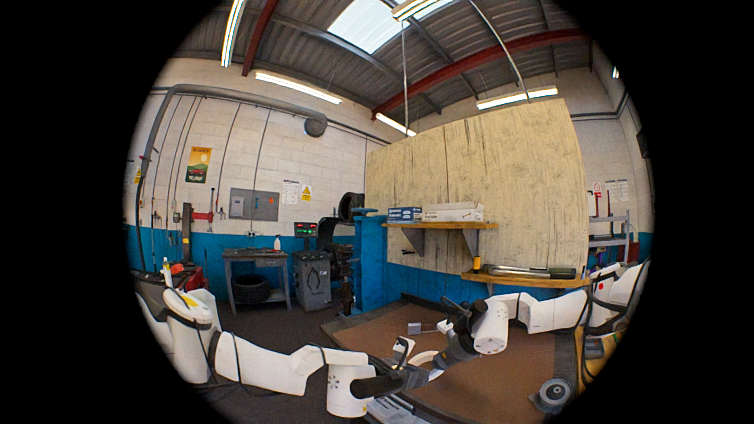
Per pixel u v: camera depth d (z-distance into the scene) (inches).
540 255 23.73
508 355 16.46
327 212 136.56
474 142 34.37
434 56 105.22
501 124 29.83
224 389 17.34
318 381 38.81
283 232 110.96
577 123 78.14
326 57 101.35
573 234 19.45
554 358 11.38
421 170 44.17
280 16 52.28
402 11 40.23
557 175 22.10
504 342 8.55
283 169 112.08
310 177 127.28
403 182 48.16
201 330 3.62
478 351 9.82
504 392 9.89
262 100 81.82
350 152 153.58
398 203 48.94
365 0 56.13
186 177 60.86
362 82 136.89
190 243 59.98
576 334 14.57
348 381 7.19
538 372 10.53
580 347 10.94
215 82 64.70
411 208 34.97
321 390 34.79
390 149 52.62
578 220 18.90
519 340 19.07
